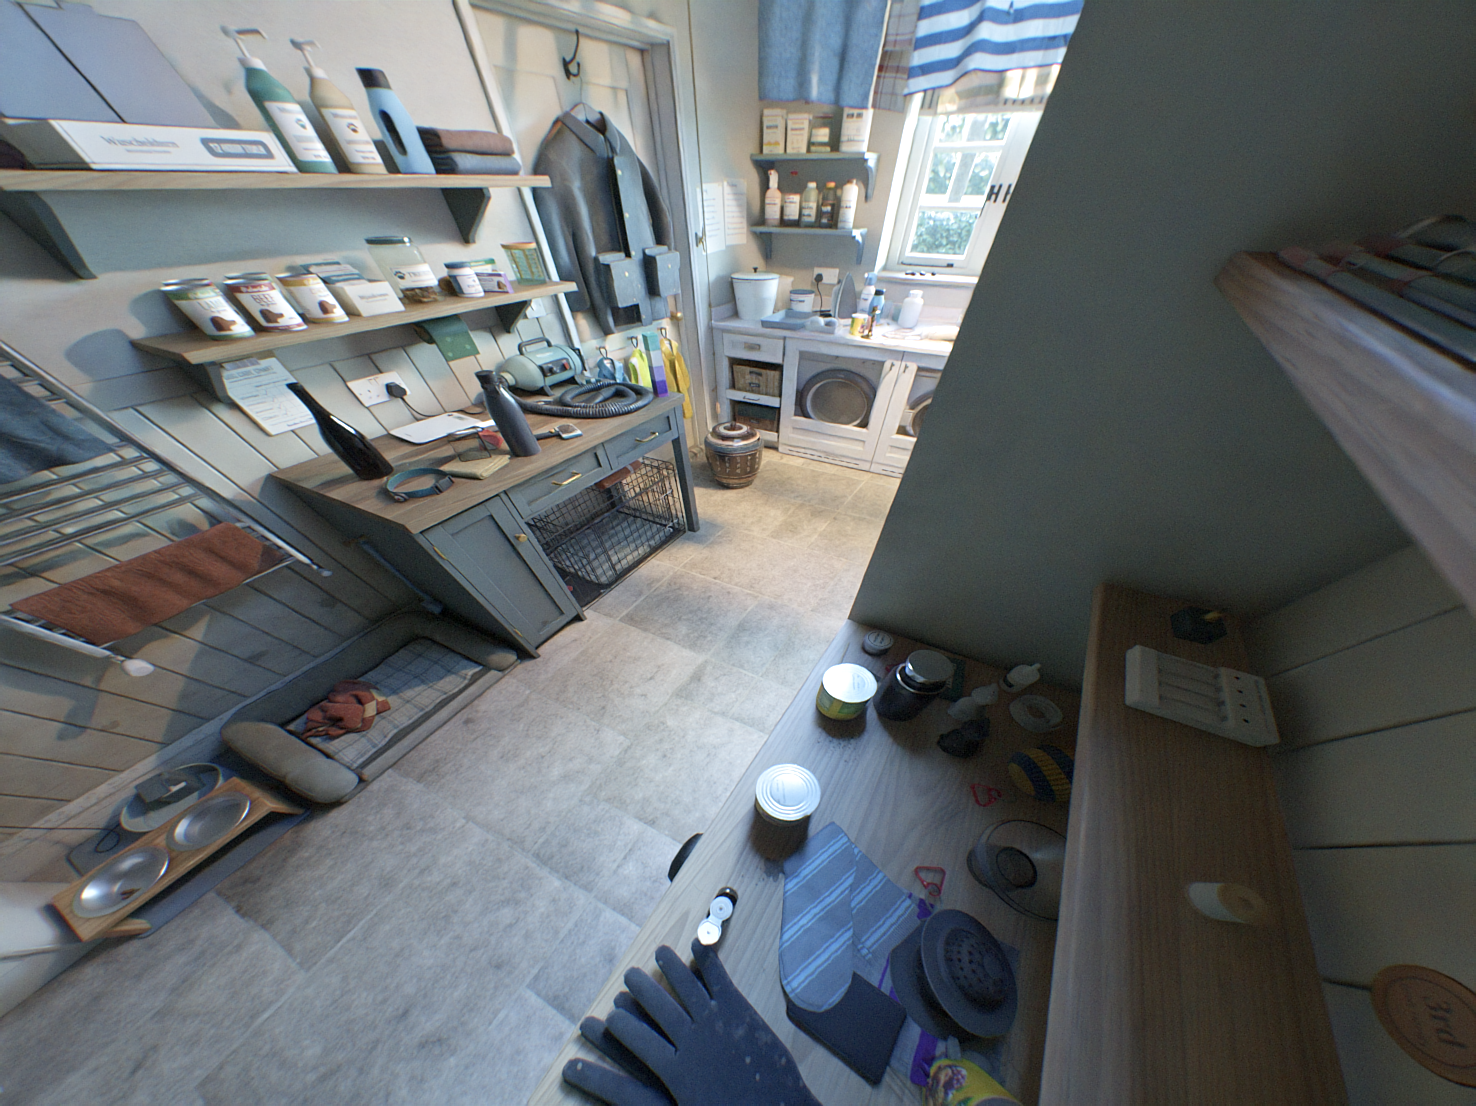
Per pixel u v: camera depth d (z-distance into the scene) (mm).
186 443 1072
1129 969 276
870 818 593
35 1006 996
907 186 2242
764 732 1494
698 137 1798
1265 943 285
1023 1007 458
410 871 1192
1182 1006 263
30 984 998
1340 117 251
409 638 1682
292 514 1309
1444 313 144
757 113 2068
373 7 1001
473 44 1151
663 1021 423
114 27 744
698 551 2224
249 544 1173
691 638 1800
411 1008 995
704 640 1793
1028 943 496
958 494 552
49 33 702
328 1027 972
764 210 2425
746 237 2405
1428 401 99
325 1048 949
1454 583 76
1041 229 337
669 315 2194
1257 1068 245
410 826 1275
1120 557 524
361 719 1420
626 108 1671
